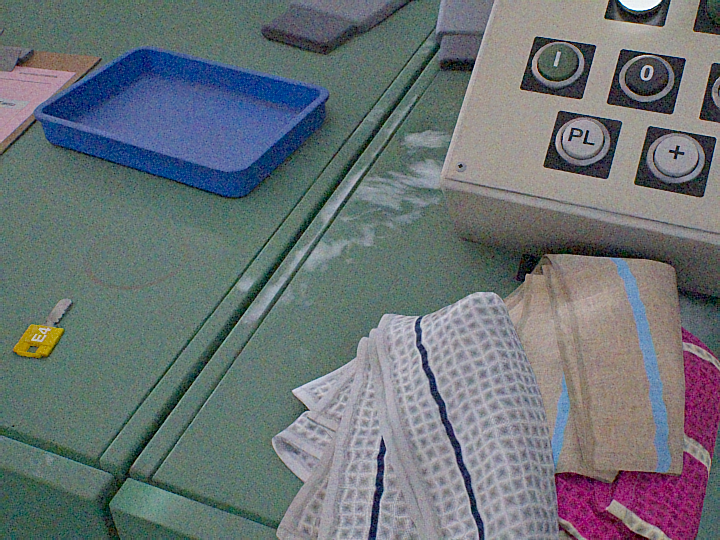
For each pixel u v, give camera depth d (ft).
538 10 1.684
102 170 2.251
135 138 2.348
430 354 1.445
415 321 1.536
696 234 1.494
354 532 1.355
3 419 1.596
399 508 1.352
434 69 2.675
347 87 2.590
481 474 1.306
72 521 1.542
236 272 1.919
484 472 1.303
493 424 1.327
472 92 1.662
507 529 1.239
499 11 1.703
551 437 1.396
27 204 2.135
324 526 1.374
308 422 1.538
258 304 1.835
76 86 2.406
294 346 1.736
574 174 1.564
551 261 1.661
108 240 2.016
